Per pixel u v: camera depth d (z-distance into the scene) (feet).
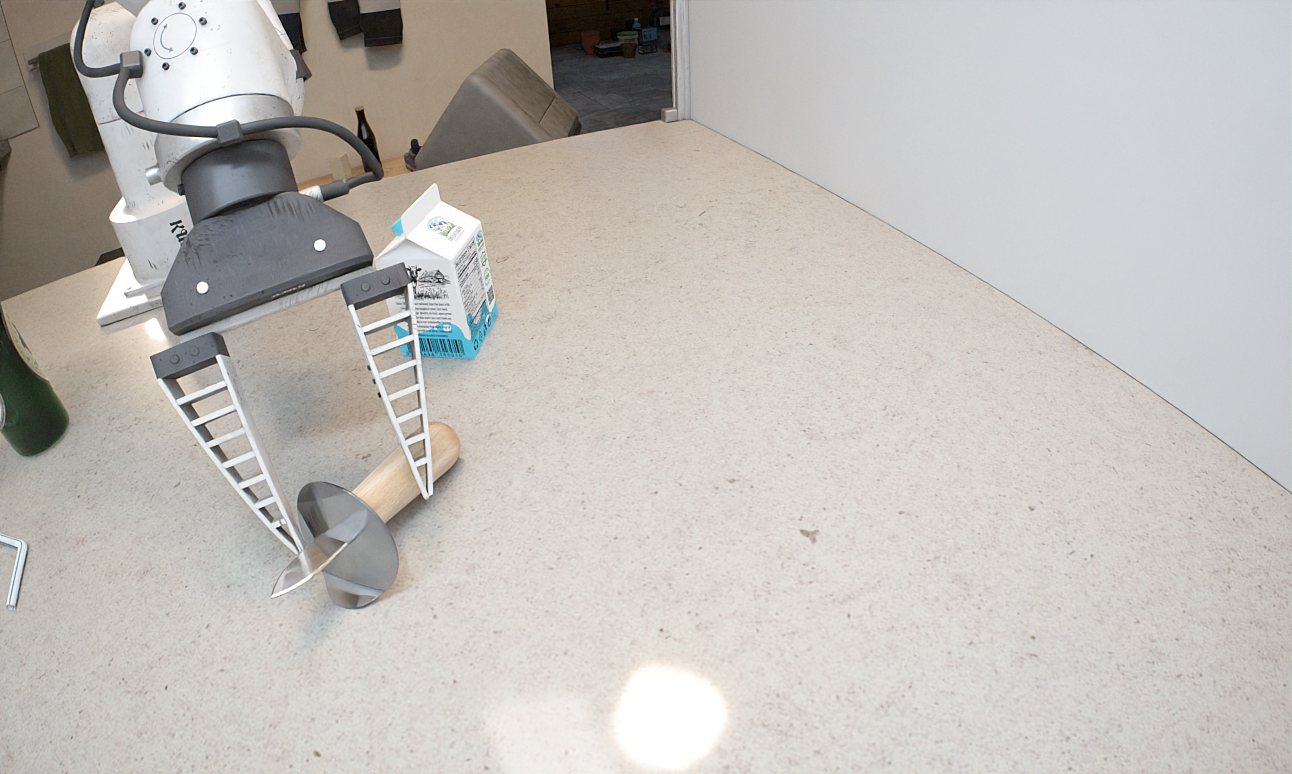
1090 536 1.033
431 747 0.801
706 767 0.780
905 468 1.207
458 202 2.330
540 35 7.003
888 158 1.963
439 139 4.777
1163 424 1.247
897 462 1.221
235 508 1.157
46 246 5.366
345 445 1.306
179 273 0.867
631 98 13.996
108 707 0.785
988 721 0.792
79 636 0.883
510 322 1.664
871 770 0.757
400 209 2.314
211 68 0.848
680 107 2.986
